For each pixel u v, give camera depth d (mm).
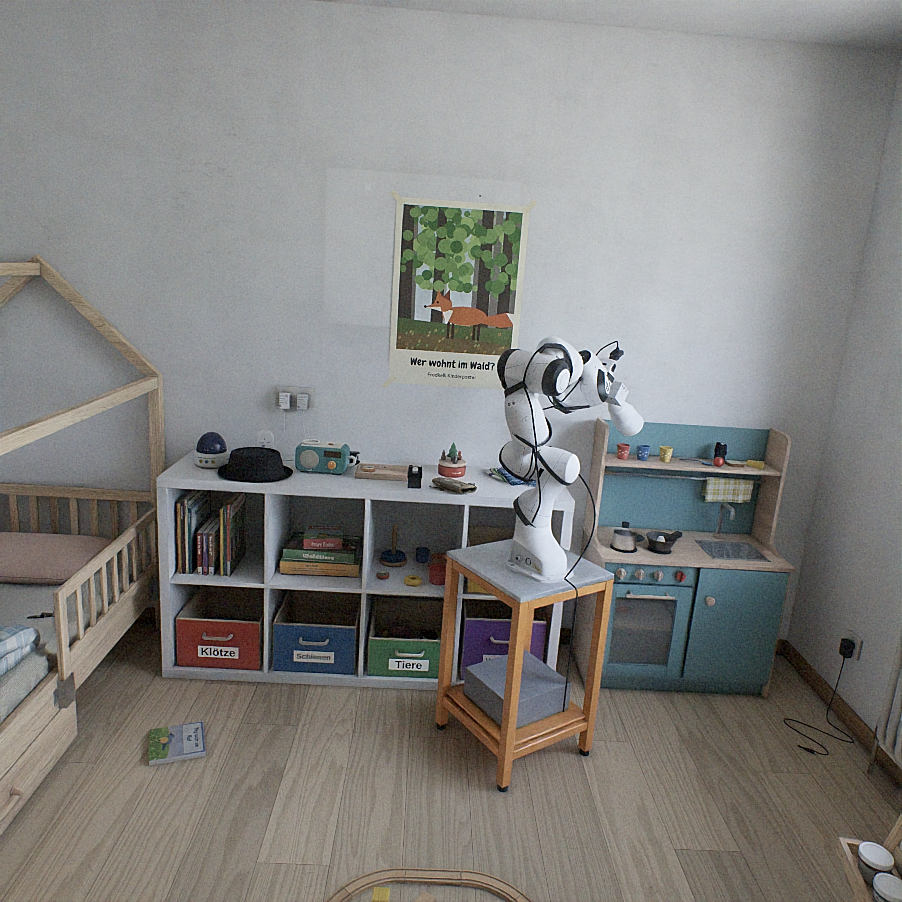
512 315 2783
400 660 2699
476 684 2375
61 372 2797
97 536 2917
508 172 2662
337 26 2531
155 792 2109
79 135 2595
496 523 2991
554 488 2174
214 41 2533
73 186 2636
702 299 2791
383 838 1999
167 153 2617
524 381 1988
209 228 2683
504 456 2229
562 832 2066
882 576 2530
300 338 2789
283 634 2663
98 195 2646
